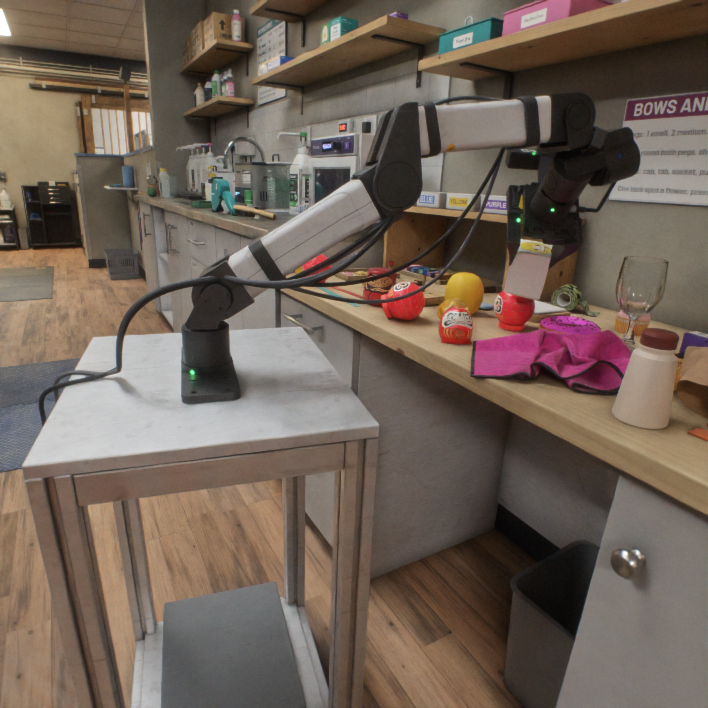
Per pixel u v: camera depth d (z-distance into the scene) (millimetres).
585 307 1092
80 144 7131
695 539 499
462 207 1212
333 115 2145
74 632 520
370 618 1235
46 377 2582
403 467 1286
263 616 928
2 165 6806
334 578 644
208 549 1444
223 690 786
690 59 932
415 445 1283
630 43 989
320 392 634
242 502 1665
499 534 1560
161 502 1645
